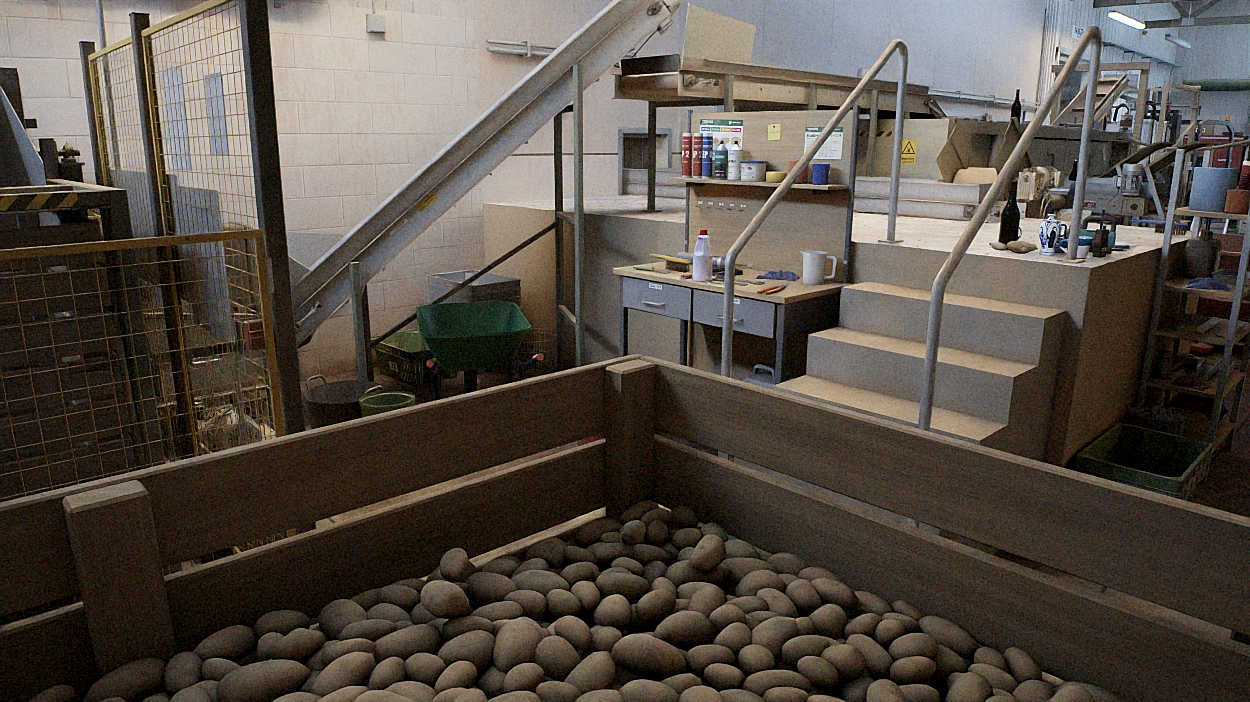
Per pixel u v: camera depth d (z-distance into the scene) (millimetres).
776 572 1105
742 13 7614
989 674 871
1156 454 3603
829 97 5503
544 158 6368
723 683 807
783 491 1163
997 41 11391
